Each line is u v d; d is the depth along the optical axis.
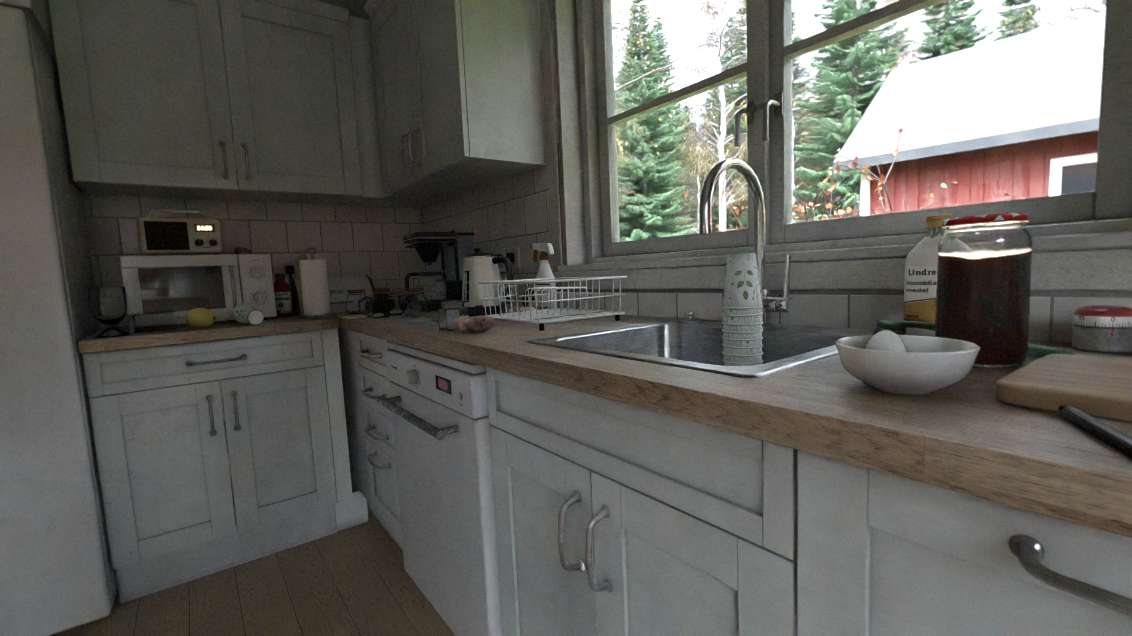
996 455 0.367
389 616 1.559
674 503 0.682
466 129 1.606
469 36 1.594
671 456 0.688
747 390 0.570
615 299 1.594
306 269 1.993
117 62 1.760
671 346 1.244
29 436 1.432
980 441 0.385
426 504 1.393
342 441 2.030
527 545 1.033
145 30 1.801
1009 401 0.472
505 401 1.050
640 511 0.738
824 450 0.468
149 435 1.664
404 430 1.485
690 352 1.207
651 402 0.643
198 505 1.755
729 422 0.550
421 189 2.179
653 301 1.464
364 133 2.292
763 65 1.251
